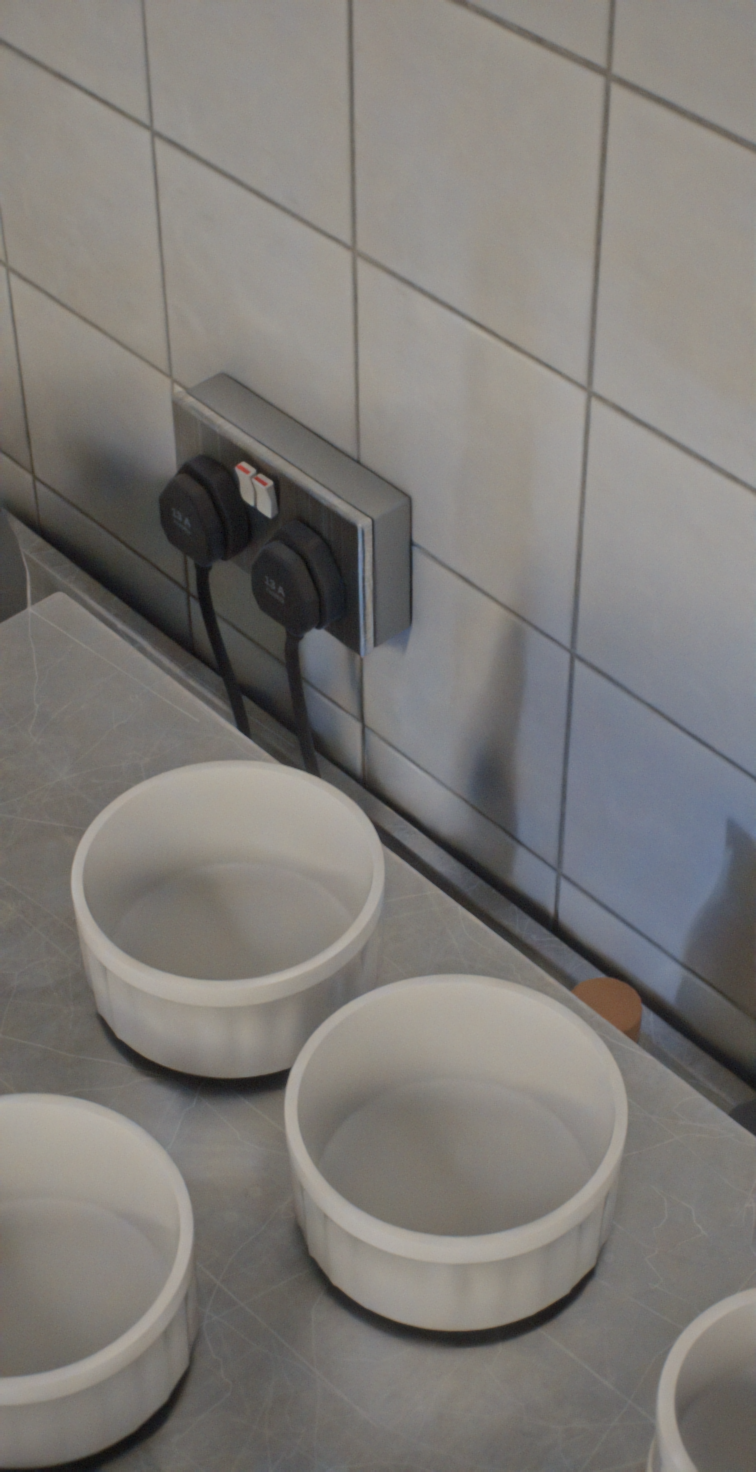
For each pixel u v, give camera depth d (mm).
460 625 1210
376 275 1121
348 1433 622
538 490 1106
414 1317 636
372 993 667
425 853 1306
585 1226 631
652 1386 631
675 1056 1206
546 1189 671
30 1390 581
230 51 1121
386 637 1232
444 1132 685
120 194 1256
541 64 965
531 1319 646
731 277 943
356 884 728
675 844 1160
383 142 1067
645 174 952
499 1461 616
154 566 1433
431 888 758
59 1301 646
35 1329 640
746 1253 661
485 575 1172
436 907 753
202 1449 619
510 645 1185
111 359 1349
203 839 747
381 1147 681
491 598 1181
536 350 1057
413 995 671
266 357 1225
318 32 1064
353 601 1205
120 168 1244
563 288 1023
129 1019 697
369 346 1153
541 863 1262
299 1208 653
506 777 1246
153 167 1222
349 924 738
